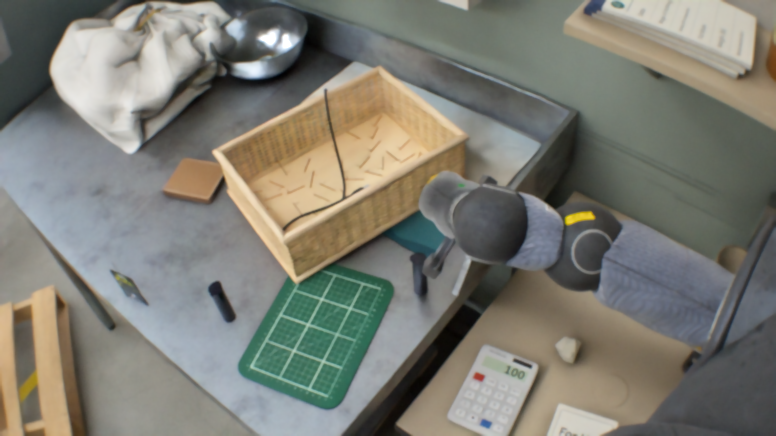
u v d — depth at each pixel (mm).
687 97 948
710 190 1037
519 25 1082
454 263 1057
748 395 158
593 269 588
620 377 1003
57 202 1228
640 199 1170
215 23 1409
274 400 925
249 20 1452
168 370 1928
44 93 1497
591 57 1028
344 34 1379
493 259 611
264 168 1202
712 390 174
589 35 747
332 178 1187
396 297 1024
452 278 1039
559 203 1332
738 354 180
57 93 1486
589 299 1105
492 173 1172
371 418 1643
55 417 1695
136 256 1119
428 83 1319
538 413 980
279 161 1207
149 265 1103
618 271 583
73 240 1156
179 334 1008
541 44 1080
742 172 961
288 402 921
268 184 1191
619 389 990
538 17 1043
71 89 1338
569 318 1085
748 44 685
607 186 1207
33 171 1301
